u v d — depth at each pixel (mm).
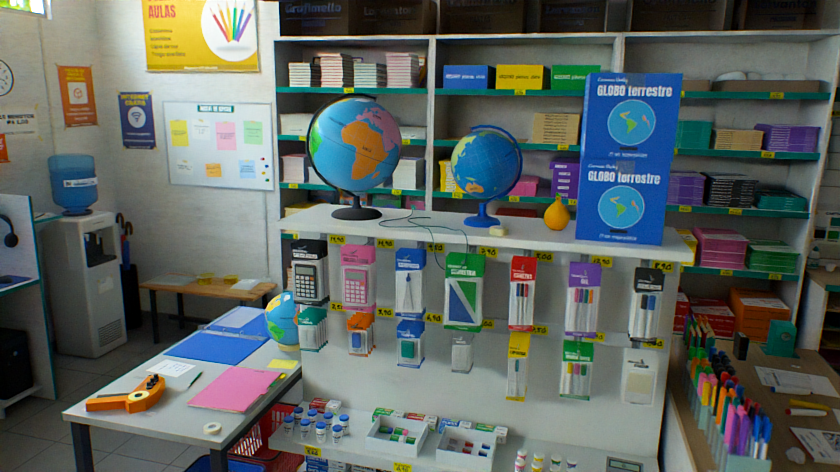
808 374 1922
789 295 3113
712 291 3502
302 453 1871
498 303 1856
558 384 1861
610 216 1617
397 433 1923
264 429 2737
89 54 4199
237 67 4016
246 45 3964
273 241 4247
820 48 2957
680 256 1537
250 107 4059
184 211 4396
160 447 2989
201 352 2240
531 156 3616
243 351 2255
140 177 4437
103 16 4225
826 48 2885
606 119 1563
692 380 1716
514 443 1891
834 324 2896
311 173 3643
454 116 3691
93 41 4225
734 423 1341
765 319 3099
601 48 3380
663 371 1763
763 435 1330
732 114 3273
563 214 1737
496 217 1952
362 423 1994
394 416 1985
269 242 4257
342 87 3441
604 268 1739
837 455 1464
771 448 1505
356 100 1813
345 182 1820
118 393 1871
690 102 3317
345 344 2038
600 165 1596
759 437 1315
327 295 1925
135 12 4149
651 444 1821
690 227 3458
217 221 4338
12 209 3212
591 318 1644
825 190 3224
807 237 2954
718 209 3039
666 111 1524
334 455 1840
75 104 4113
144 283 4181
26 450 2946
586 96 1673
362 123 1752
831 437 1532
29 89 3760
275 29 3897
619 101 1546
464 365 1773
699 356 1758
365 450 1841
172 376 2051
